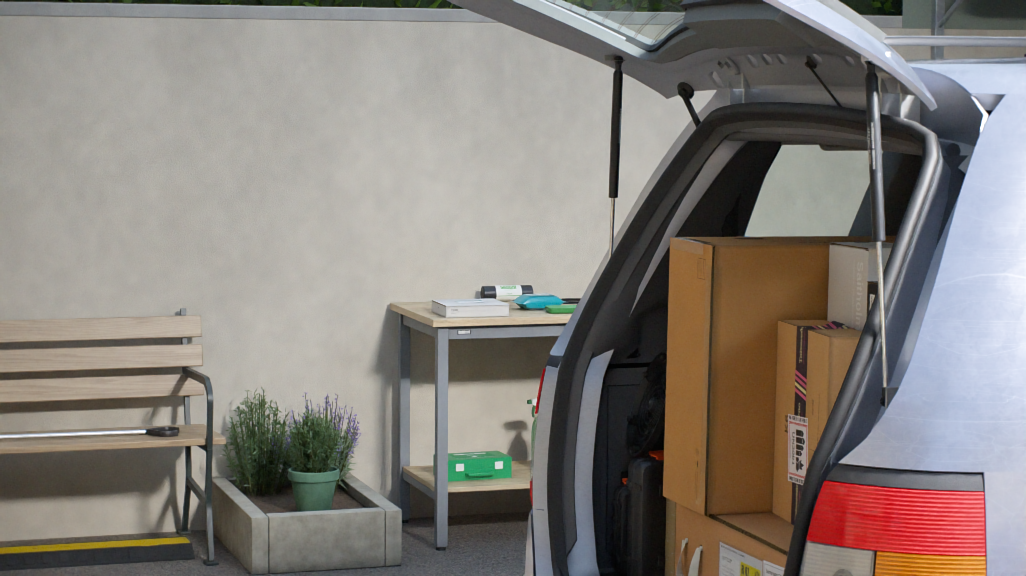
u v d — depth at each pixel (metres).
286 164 8.420
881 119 4.093
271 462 8.367
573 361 5.028
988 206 3.791
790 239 4.781
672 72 4.940
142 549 7.937
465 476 8.295
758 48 4.521
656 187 4.995
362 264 8.548
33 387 8.076
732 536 4.564
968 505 3.652
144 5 8.201
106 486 8.326
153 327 8.230
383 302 8.588
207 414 7.826
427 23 8.536
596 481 5.115
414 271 8.614
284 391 8.501
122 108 8.212
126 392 8.175
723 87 4.851
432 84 8.565
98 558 7.861
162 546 7.966
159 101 8.251
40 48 8.100
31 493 8.243
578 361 5.033
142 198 8.266
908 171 5.309
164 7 8.224
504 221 8.707
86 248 8.220
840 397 3.817
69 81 8.143
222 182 8.352
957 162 3.990
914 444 3.682
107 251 8.244
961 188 3.978
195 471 8.425
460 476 8.288
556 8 4.903
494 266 8.712
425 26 8.535
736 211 5.124
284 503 8.147
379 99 8.507
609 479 5.123
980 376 3.688
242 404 8.369
